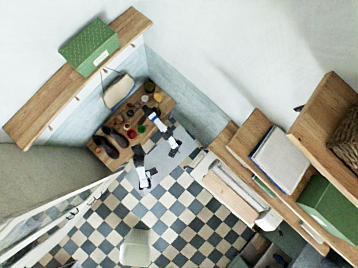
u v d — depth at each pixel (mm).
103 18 736
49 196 718
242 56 646
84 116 1274
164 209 2403
